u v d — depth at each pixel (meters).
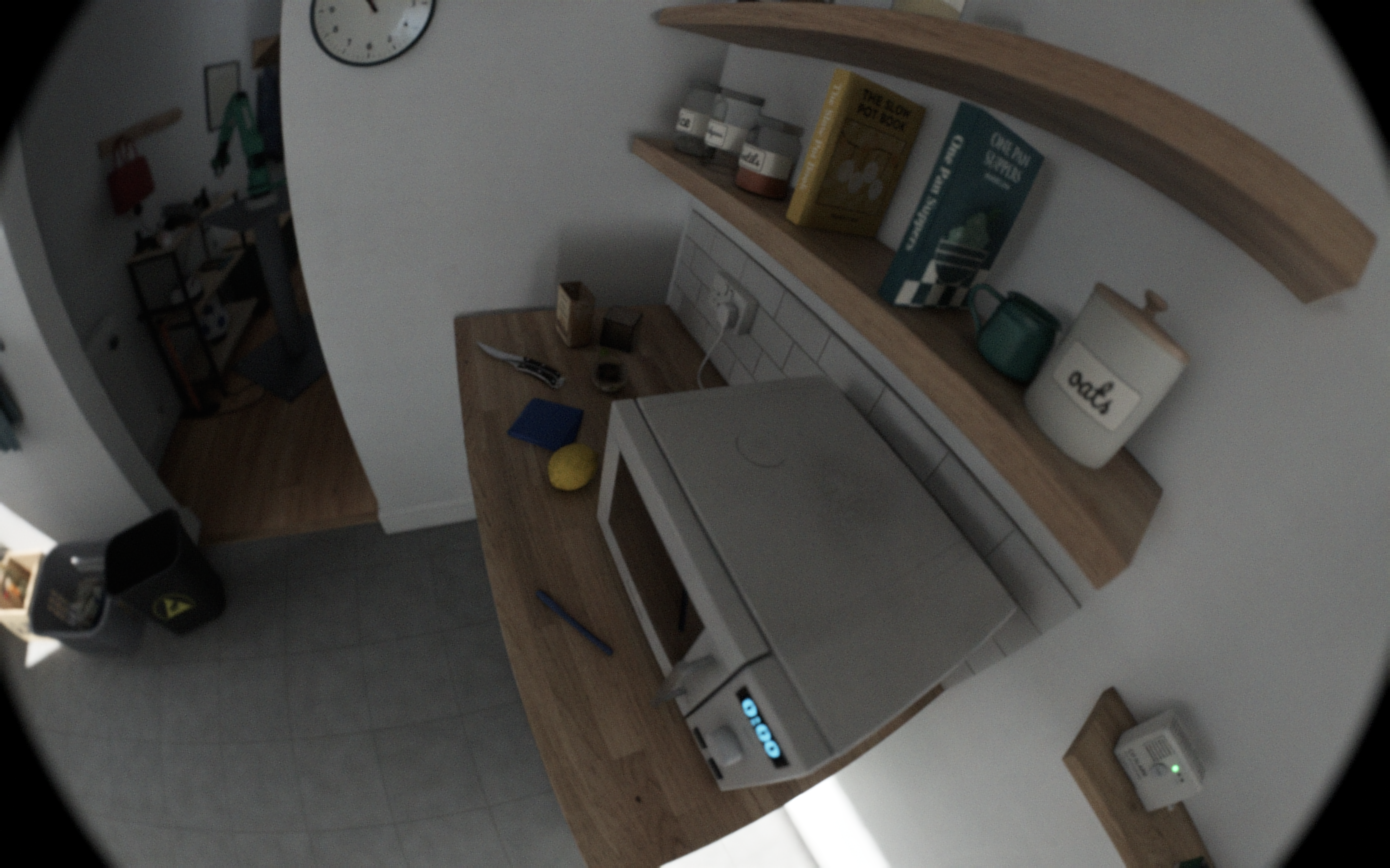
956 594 0.453
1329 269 0.089
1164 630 0.324
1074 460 0.322
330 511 1.458
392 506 1.427
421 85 0.682
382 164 0.754
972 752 0.570
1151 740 0.261
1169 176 0.224
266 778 0.705
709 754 0.466
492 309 1.135
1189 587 0.302
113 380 0.866
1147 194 0.306
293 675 0.982
